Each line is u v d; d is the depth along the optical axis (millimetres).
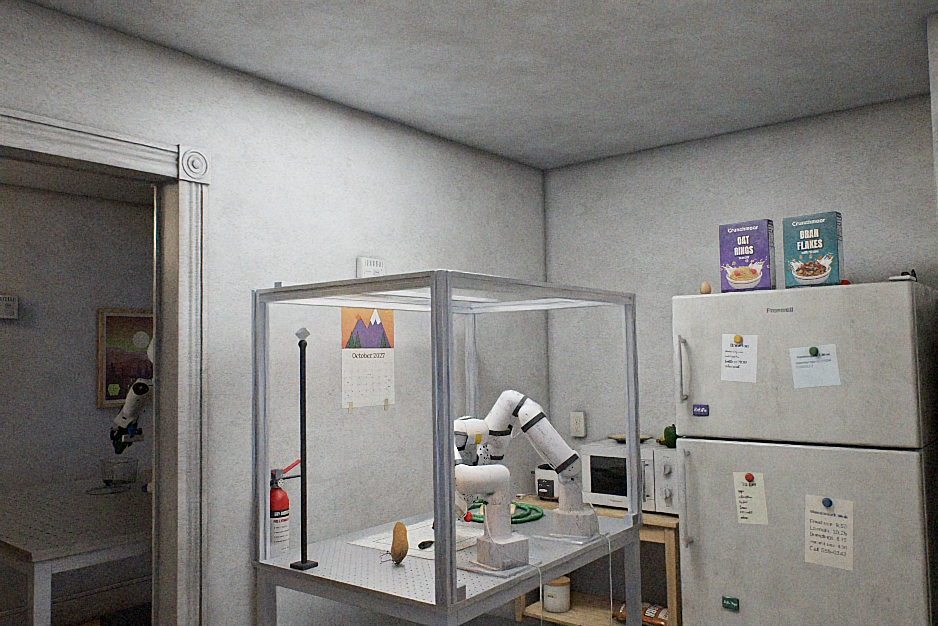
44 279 4222
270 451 2573
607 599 3598
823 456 2391
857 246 3040
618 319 3702
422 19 2186
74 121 2119
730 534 2567
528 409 2478
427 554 2336
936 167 2196
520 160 3791
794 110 3078
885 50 2475
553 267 3949
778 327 2490
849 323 2356
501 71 2597
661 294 3564
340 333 2844
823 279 2675
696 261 3461
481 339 3514
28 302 4152
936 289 2863
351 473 2852
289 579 2227
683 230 3506
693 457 2658
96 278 4447
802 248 2728
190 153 2364
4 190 4086
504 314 3665
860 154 3044
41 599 2252
